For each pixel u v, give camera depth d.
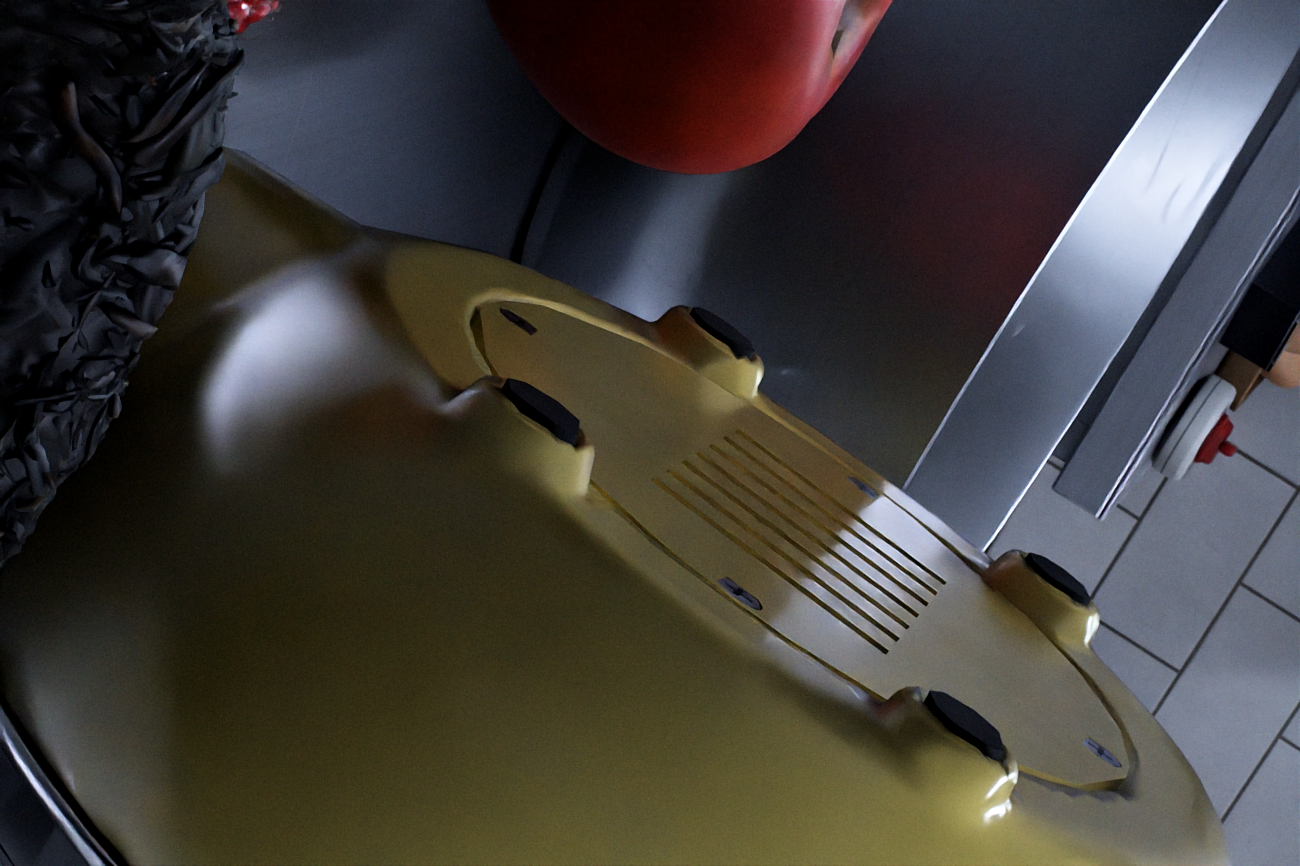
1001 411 0.685
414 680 0.331
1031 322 0.685
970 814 0.339
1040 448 0.685
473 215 0.542
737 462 0.404
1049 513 2.960
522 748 0.328
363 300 0.369
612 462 0.367
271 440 0.351
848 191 0.503
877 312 0.500
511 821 0.326
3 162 0.293
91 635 0.347
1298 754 2.933
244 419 0.355
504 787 0.327
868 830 0.334
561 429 0.345
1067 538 2.960
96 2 0.265
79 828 0.338
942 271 0.496
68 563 0.355
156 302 0.305
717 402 0.425
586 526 0.340
